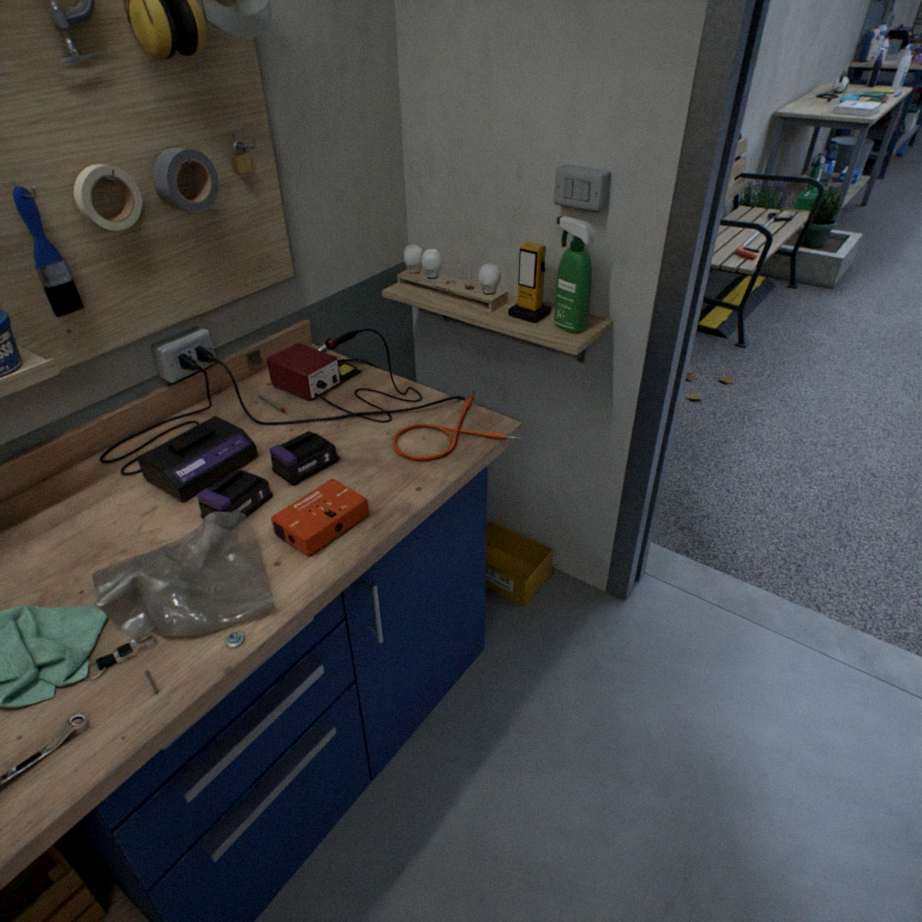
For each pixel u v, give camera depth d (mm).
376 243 1998
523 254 1737
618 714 1974
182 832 1177
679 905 1588
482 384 2216
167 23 1217
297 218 1733
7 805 880
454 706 1999
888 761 1861
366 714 1574
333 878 1639
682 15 1395
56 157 1221
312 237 1794
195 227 1478
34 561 1227
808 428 3133
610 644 2171
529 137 1710
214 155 1458
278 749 1328
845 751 1883
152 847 1128
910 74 5961
